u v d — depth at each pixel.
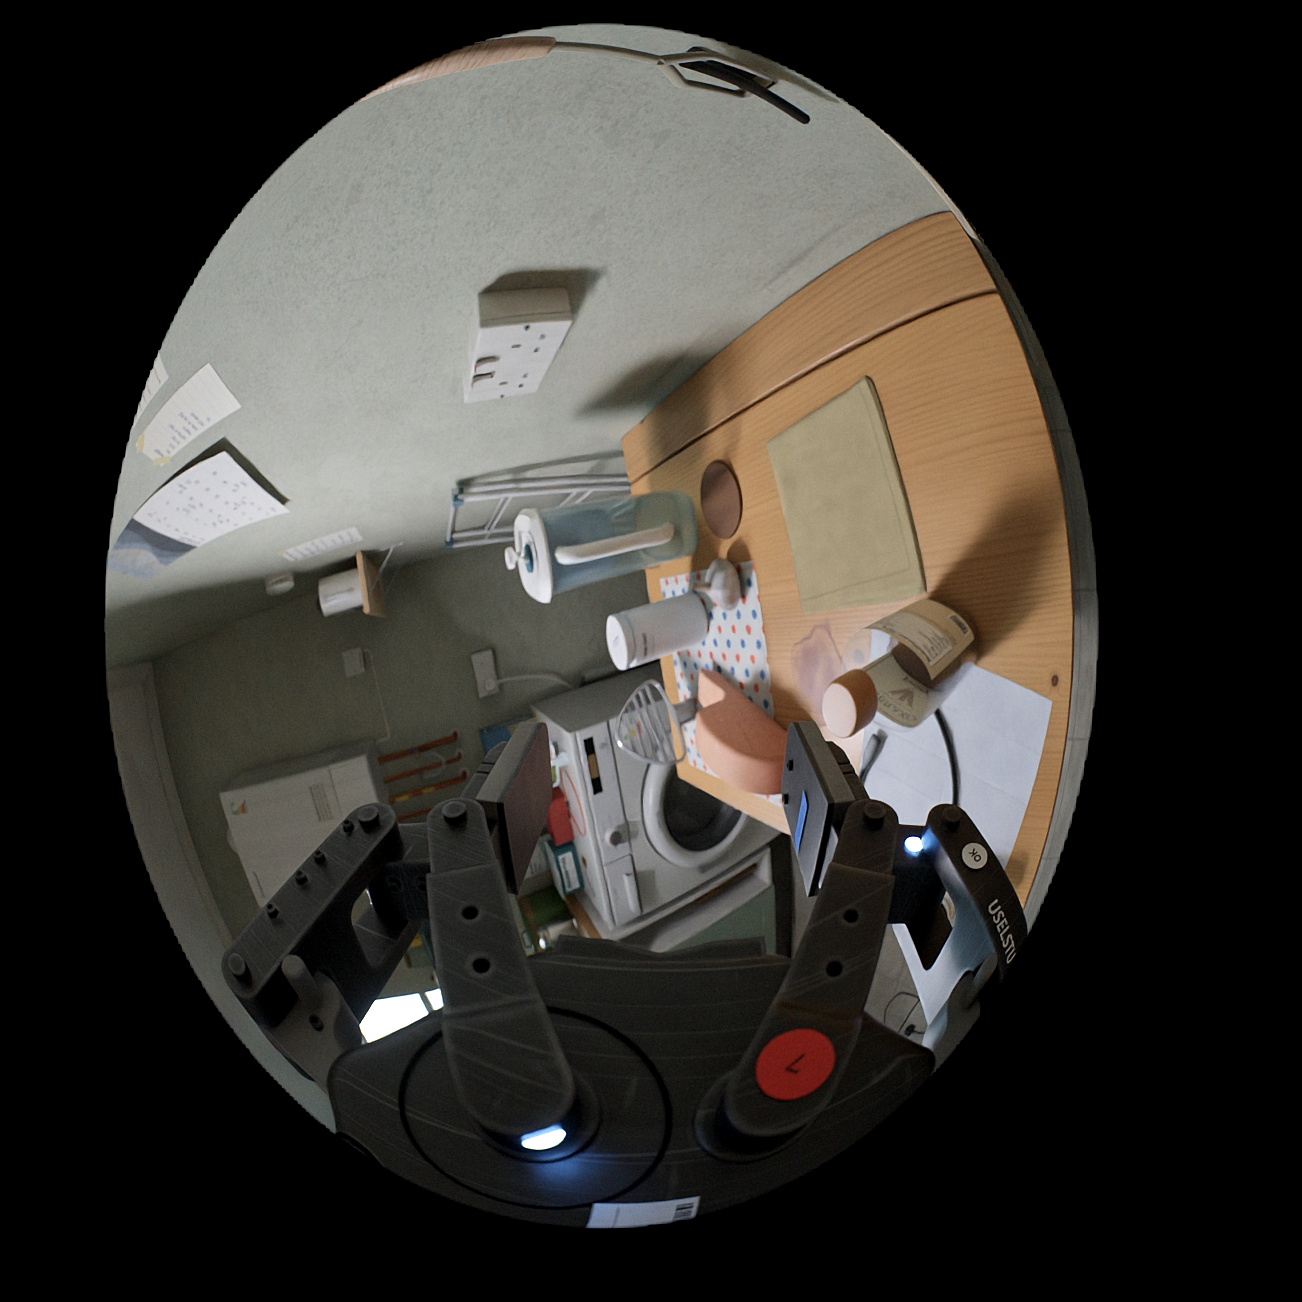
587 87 0.137
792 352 0.441
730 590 0.606
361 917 0.079
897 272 0.270
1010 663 0.256
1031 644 0.228
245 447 0.377
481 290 0.329
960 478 0.284
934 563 0.334
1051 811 0.179
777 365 0.470
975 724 0.302
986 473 0.253
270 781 1.233
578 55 0.104
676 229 0.298
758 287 0.401
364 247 0.217
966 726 0.314
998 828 0.262
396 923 0.080
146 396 0.124
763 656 0.613
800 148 0.180
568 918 1.587
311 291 0.227
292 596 1.437
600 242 0.305
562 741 1.409
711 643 0.731
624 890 1.374
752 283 0.392
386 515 0.931
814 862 0.085
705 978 0.051
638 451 0.832
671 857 1.391
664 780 1.376
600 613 1.995
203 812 1.288
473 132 0.156
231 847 1.220
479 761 1.805
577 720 1.434
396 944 0.075
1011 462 0.220
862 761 0.449
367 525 0.950
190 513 0.404
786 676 0.574
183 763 1.252
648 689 0.820
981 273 0.161
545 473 1.018
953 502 0.299
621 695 1.605
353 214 0.179
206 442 0.306
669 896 1.439
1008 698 0.260
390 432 0.544
